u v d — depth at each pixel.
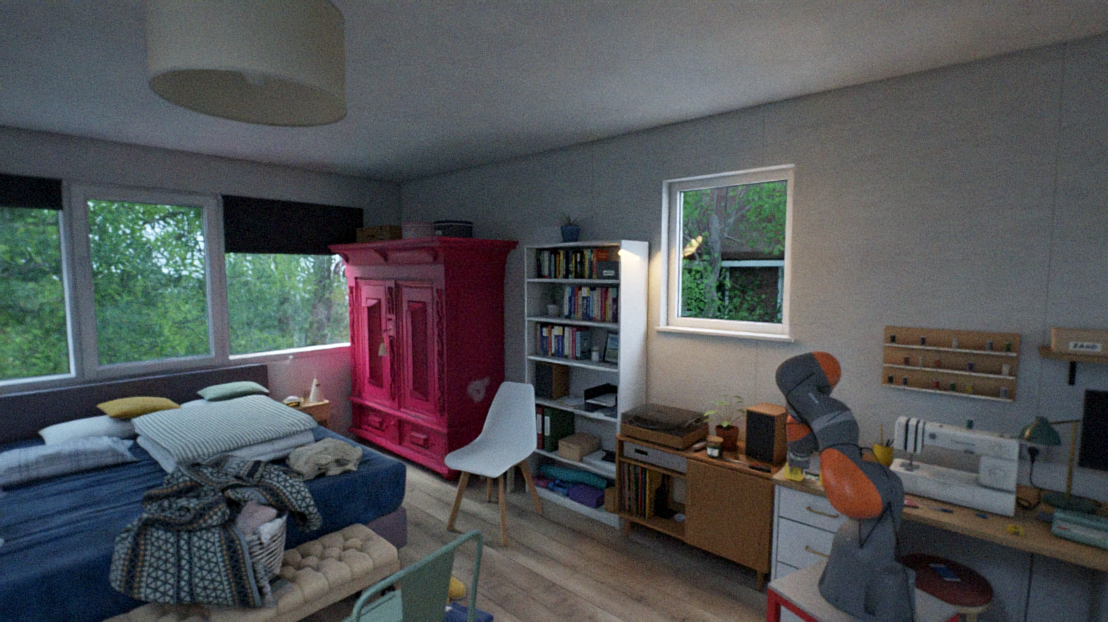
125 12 1.756
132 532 1.676
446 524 3.276
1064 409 2.039
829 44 2.026
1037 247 2.065
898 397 2.428
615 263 3.128
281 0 1.167
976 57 2.131
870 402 2.509
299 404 4.252
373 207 5.011
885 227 2.421
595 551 2.959
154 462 2.769
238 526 1.865
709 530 2.674
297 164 4.309
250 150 3.800
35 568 1.765
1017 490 2.058
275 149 3.775
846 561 1.535
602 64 2.237
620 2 1.717
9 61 2.147
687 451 2.785
